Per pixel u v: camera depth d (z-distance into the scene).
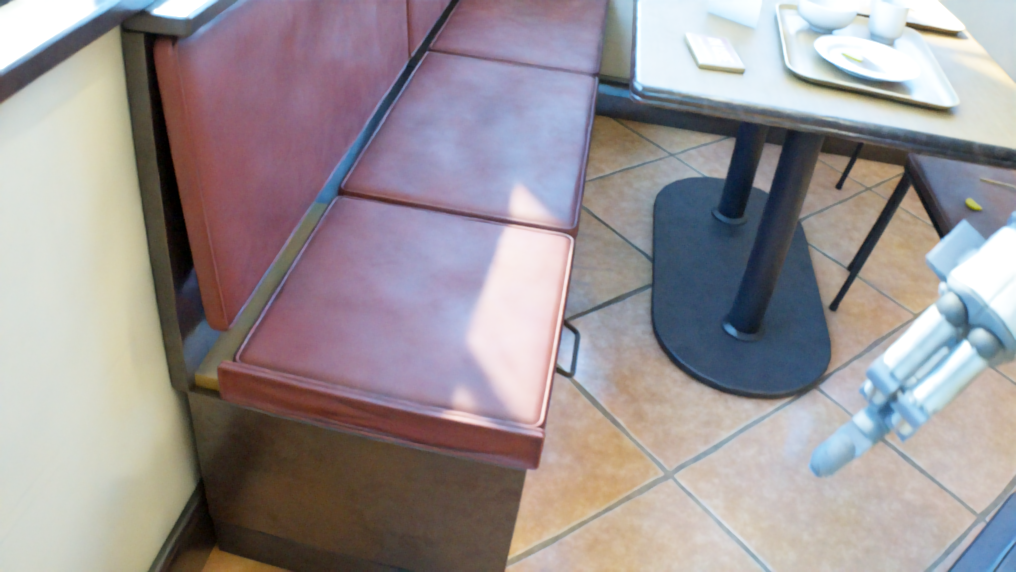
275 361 1.091
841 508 1.394
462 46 2.070
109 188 0.882
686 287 1.933
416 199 1.463
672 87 1.229
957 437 1.537
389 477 1.086
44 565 0.829
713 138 2.663
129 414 0.997
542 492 1.434
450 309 1.187
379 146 1.607
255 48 1.033
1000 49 2.320
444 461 1.044
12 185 0.713
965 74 1.379
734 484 1.451
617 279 1.992
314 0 1.203
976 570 1.008
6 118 0.690
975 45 1.529
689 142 2.629
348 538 1.181
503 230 1.384
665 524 1.374
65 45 0.711
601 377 1.698
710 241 2.104
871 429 0.422
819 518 1.376
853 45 1.403
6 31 0.701
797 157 1.553
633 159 2.512
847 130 1.174
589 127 1.736
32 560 0.805
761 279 1.700
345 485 1.117
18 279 0.740
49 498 0.831
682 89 1.225
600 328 1.834
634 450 1.525
